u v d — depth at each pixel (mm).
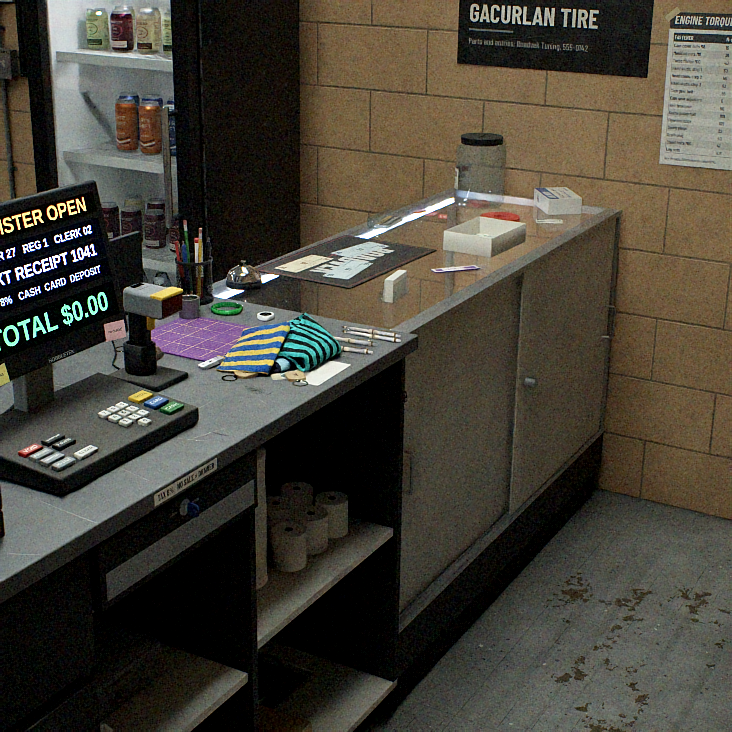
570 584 3542
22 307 1961
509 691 3054
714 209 3670
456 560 3186
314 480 2839
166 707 2223
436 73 3981
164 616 2393
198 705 2230
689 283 3772
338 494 2743
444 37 3932
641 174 3748
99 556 1822
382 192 4204
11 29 4800
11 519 1806
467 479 3171
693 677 3120
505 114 3906
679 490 3986
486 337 3113
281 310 2754
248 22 3698
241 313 2730
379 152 4165
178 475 1953
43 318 1997
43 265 2000
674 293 3805
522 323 3252
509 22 3810
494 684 3081
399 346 2543
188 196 3618
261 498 2465
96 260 2103
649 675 3126
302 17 4160
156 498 1908
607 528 3865
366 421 2720
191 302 2663
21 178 5001
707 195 3668
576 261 3532
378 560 2815
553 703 3010
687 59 3581
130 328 2309
